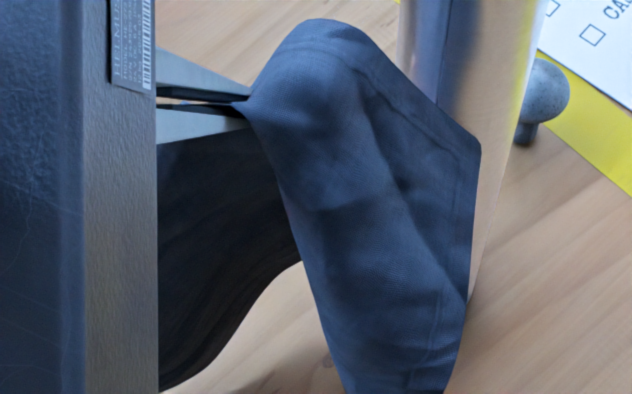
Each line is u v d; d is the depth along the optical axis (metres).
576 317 0.511
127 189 0.127
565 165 0.543
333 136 0.299
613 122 0.551
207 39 0.574
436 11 0.320
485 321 0.511
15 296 0.114
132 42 0.128
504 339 0.507
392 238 0.315
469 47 0.328
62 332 0.113
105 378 0.120
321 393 0.498
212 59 0.569
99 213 0.119
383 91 0.312
